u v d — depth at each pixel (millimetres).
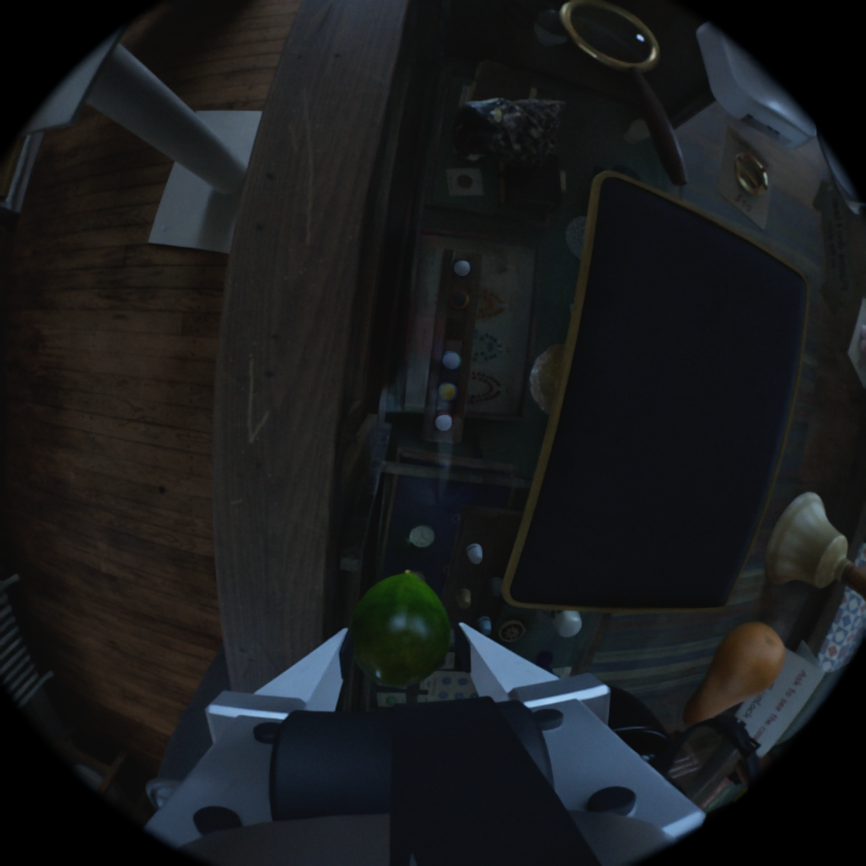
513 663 111
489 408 768
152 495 1203
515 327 744
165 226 1036
